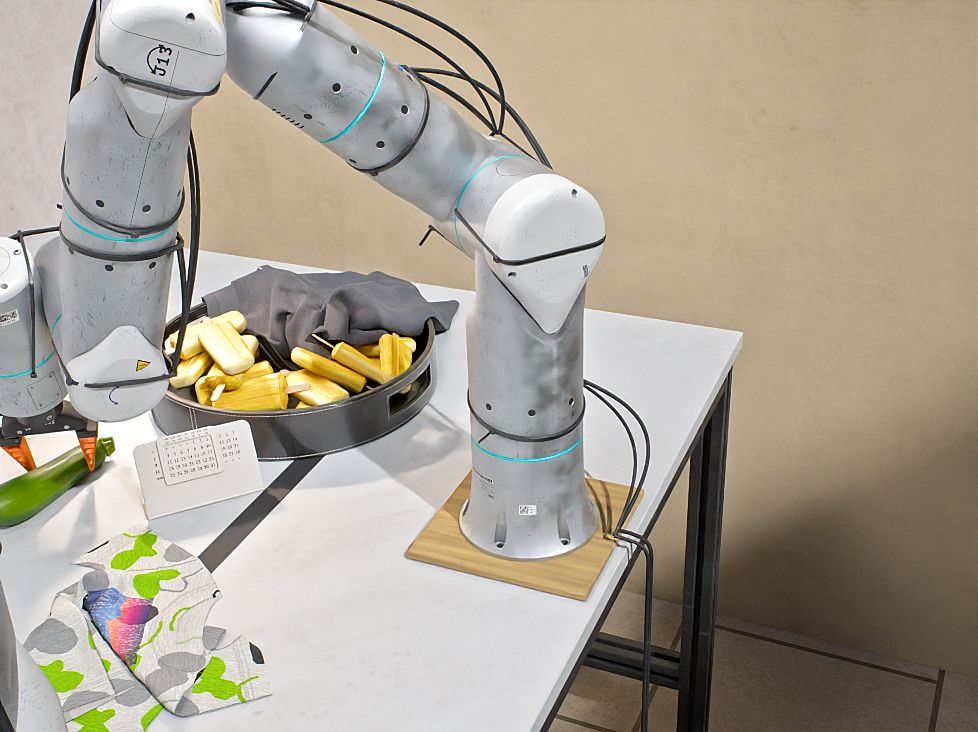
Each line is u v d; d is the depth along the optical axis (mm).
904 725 2262
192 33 959
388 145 1146
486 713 1150
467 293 1973
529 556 1332
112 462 1563
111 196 1068
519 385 1249
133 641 1242
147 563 1370
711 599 2001
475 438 1322
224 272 2083
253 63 1070
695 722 2135
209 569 1360
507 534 1335
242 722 1152
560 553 1337
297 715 1157
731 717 2294
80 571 1366
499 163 1213
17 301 1244
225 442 1478
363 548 1383
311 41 1072
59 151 2436
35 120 2364
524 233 1149
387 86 1126
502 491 1319
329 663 1219
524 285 1175
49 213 2439
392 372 1607
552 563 1330
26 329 1273
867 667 2399
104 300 1148
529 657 1216
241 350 1608
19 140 2335
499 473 1310
